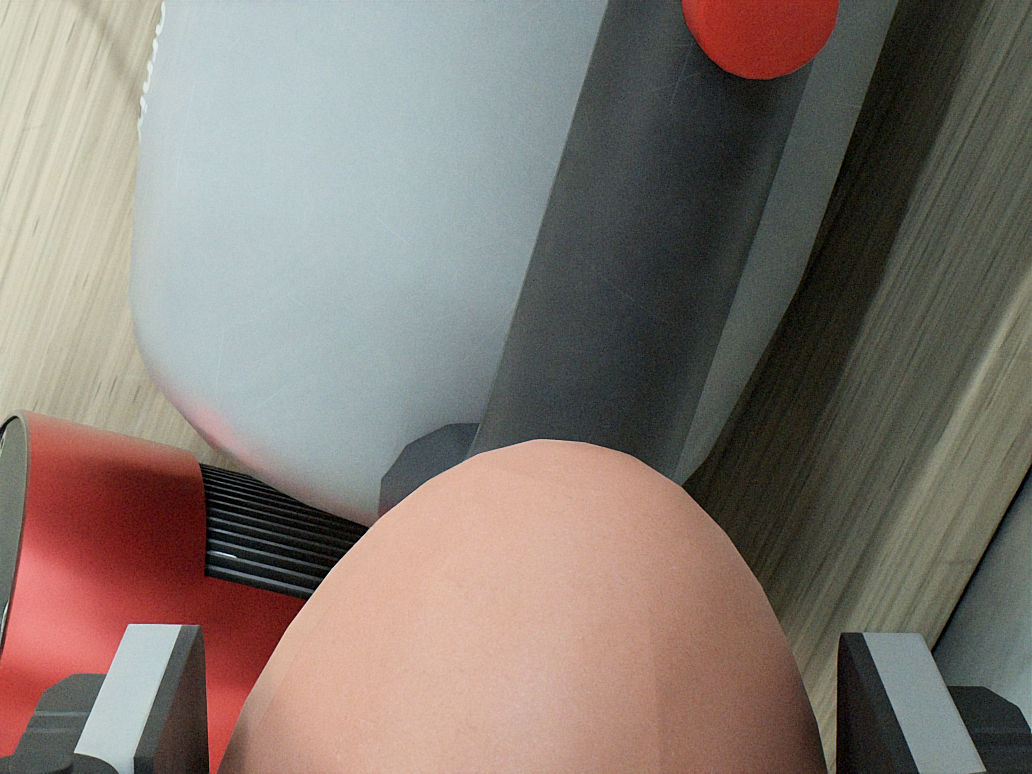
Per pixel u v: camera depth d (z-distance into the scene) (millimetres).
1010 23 423
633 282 308
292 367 373
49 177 463
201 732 245
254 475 394
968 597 423
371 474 375
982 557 422
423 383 365
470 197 351
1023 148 408
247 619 418
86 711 235
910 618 422
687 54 298
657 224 305
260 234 368
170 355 393
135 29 452
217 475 449
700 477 491
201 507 431
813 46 291
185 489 434
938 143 436
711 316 313
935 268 425
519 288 356
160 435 485
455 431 364
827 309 460
